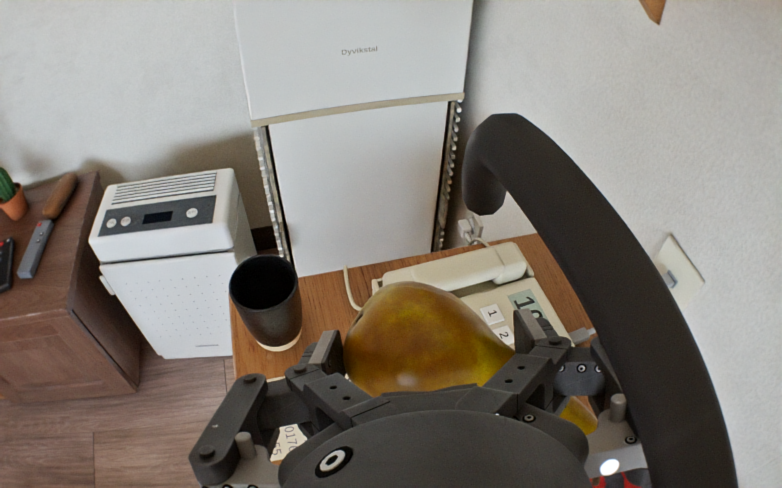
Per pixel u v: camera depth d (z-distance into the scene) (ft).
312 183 3.178
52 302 2.774
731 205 1.199
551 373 0.479
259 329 1.660
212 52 3.446
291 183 3.131
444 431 0.266
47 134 3.427
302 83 2.600
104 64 3.186
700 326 1.411
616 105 1.691
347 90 2.712
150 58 3.301
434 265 1.899
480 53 2.835
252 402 0.492
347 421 0.410
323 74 2.591
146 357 4.321
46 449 3.516
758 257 1.110
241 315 1.637
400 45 2.565
